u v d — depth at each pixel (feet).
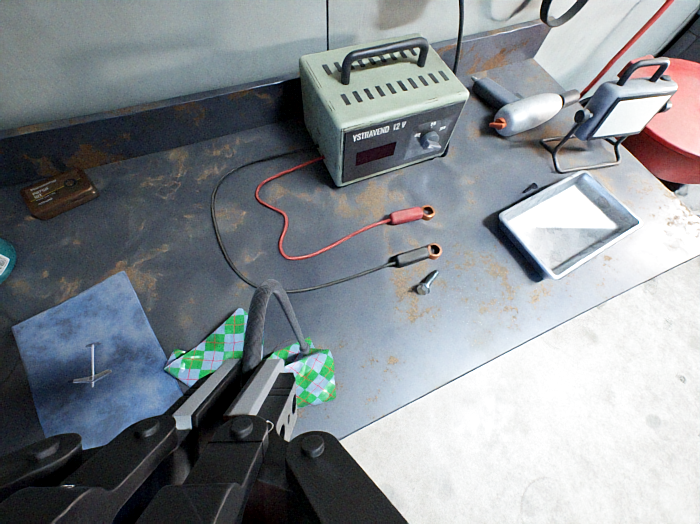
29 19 1.349
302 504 0.197
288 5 1.683
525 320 1.723
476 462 3.991
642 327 4.944
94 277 1.644
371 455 3.934
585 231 1.996
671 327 4.982
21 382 1.423
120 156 1.937
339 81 1.653
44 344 1.484
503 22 2.375
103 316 1.555
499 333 1.681
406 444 4.014
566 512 3.854
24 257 1.662
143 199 1.862
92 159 1.883
